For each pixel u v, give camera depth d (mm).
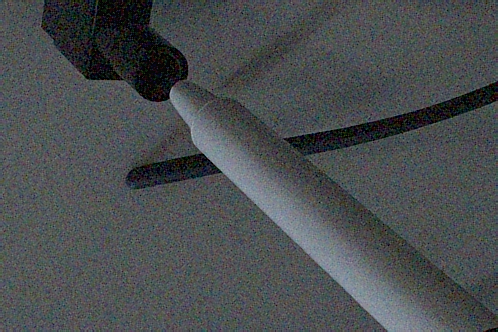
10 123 307
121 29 264
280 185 207
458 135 366
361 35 339
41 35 302
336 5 332
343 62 340
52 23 293
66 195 321
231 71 327
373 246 188
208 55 322
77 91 311
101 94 314
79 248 328
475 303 174
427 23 346
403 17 342
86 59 274
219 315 355
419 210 370
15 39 299
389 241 188
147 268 339
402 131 314
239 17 322
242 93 331
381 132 313
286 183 207
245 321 359
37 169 315
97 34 270
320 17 332
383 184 361
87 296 335
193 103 237
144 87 257
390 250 186
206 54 322
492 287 395
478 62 359
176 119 325
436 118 314
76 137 316
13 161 311
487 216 382
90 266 331
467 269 387
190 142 330
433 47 350
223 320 356
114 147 321
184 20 316
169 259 341
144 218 333
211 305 352
